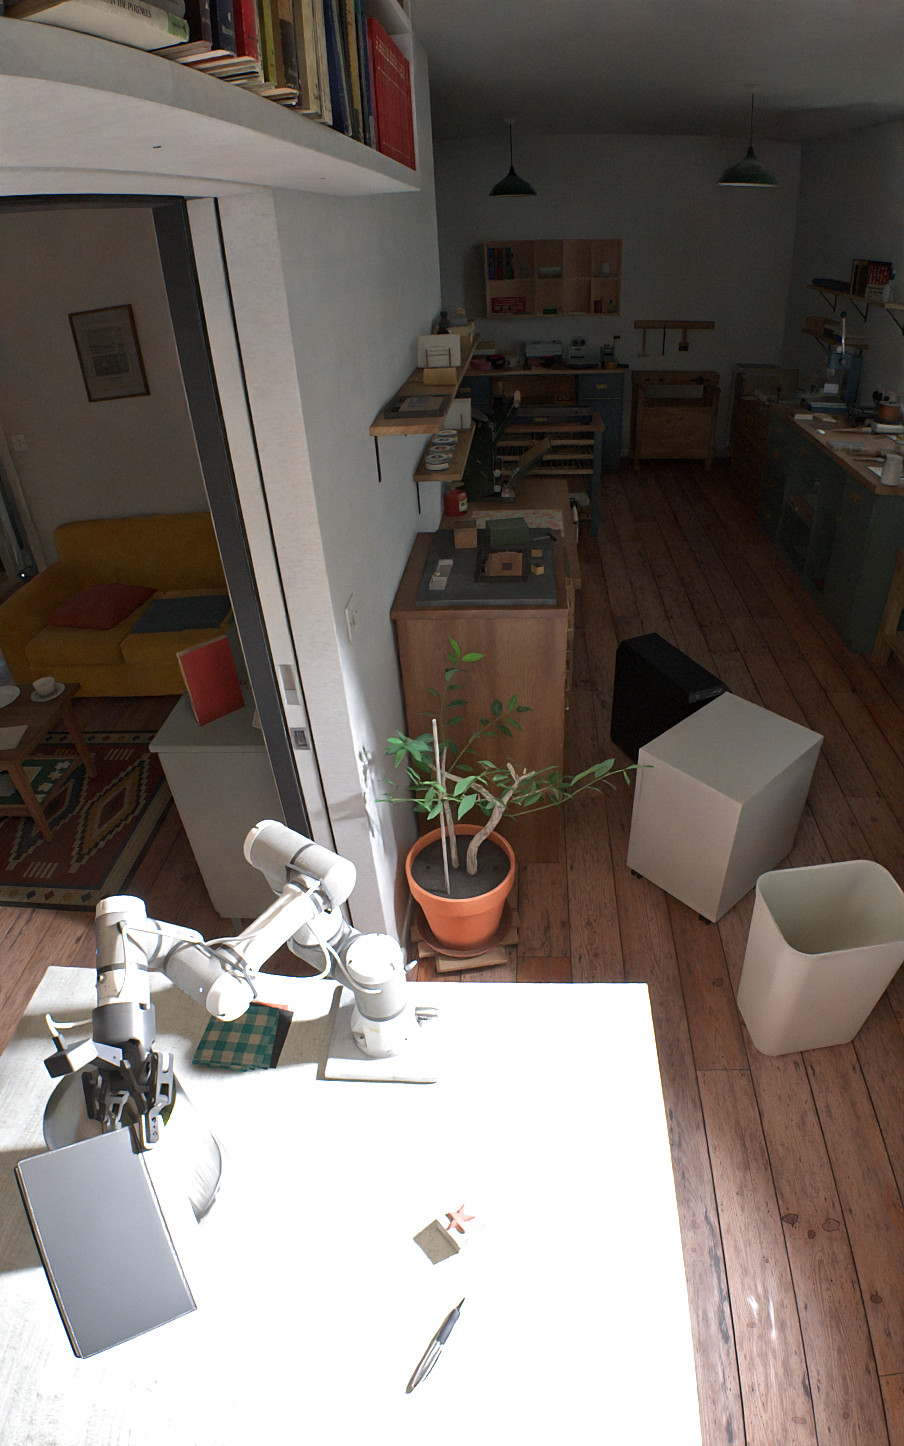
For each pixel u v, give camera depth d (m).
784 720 2.451
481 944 2.338
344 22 0.825
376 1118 1.199
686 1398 0.850
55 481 3.830
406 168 1.301
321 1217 1.070
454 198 5.775
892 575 3.598
